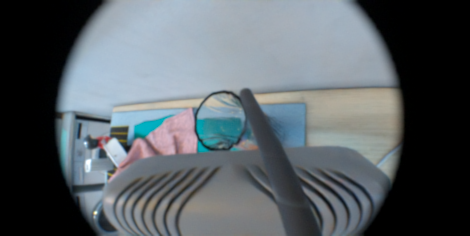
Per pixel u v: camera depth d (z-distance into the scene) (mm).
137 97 509
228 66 249
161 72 289
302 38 164
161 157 53
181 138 438
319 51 184
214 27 160
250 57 217
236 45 191
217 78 303
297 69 239
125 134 603
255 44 185
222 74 282
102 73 300
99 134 1330
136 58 235
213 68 260
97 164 563
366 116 262
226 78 300
